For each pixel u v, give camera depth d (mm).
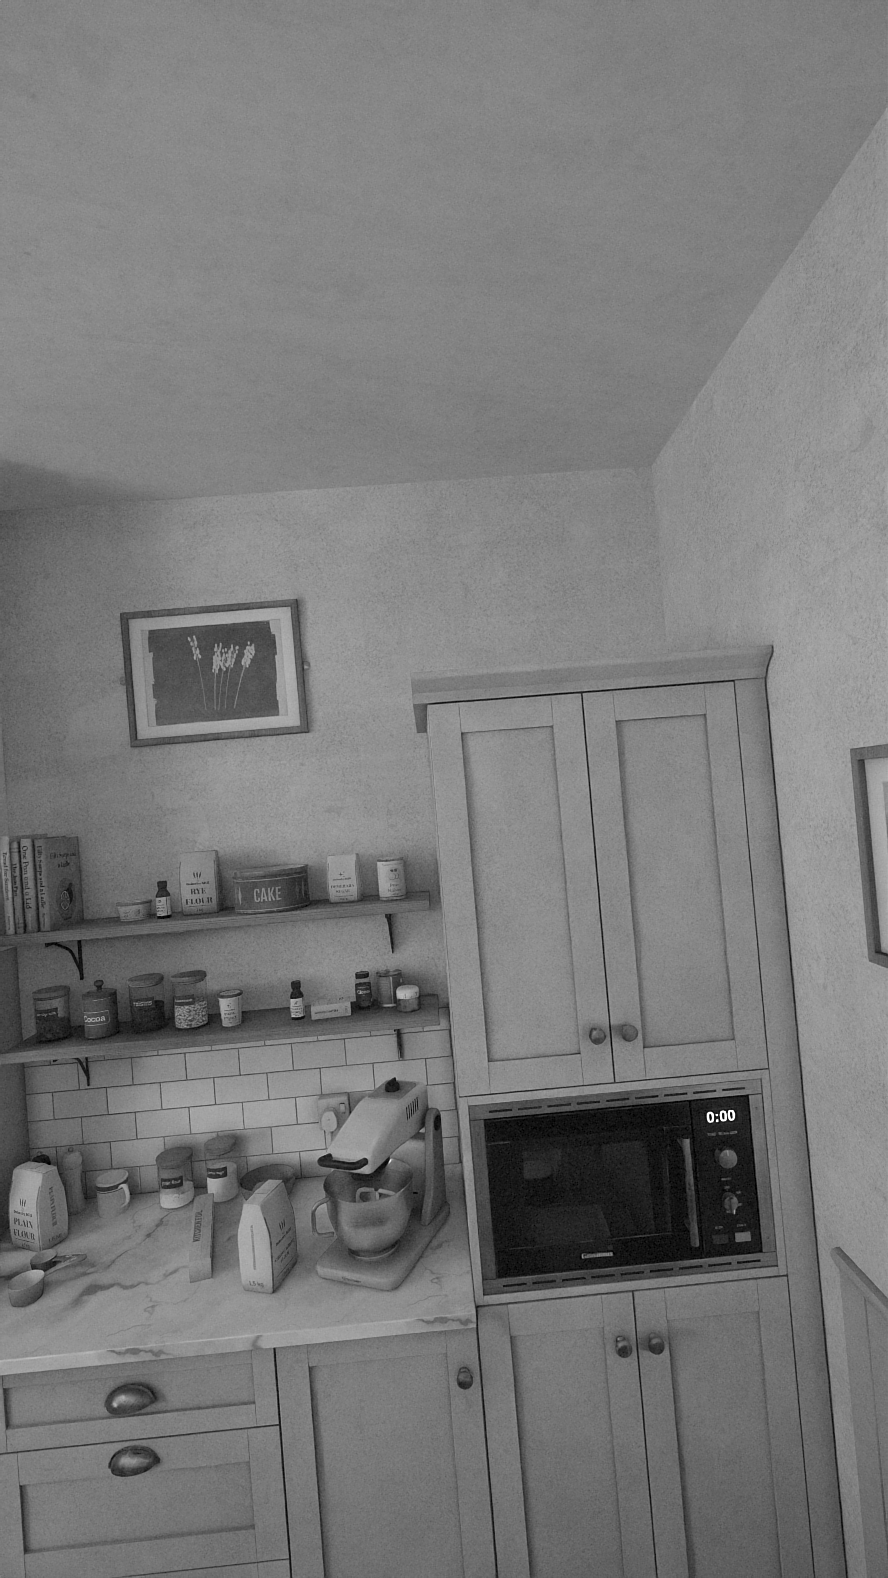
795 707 1472
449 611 2174
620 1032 1556
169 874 2134
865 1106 1338
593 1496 1539
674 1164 1557
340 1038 2128
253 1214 1621
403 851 2153
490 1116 1549
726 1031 1570
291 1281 1651
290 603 2143
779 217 1267
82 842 2129
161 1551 1505
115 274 1274
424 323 1469
